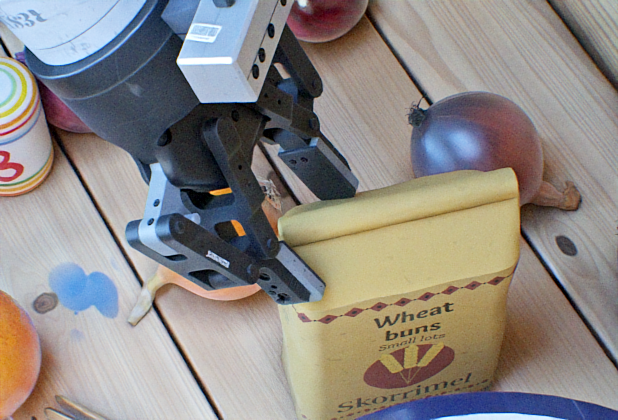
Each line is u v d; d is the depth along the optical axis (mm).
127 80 710
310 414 928
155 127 727
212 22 675
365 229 812
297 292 799
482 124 959
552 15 1078
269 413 958
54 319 988
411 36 1073
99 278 998
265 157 1036
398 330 858
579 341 974
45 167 1022
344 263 818
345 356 868
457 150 958
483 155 956
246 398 962
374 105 1050
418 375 909
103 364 974
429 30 1075
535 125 1041
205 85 676
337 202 838
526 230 1008
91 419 945
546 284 991
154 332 982
